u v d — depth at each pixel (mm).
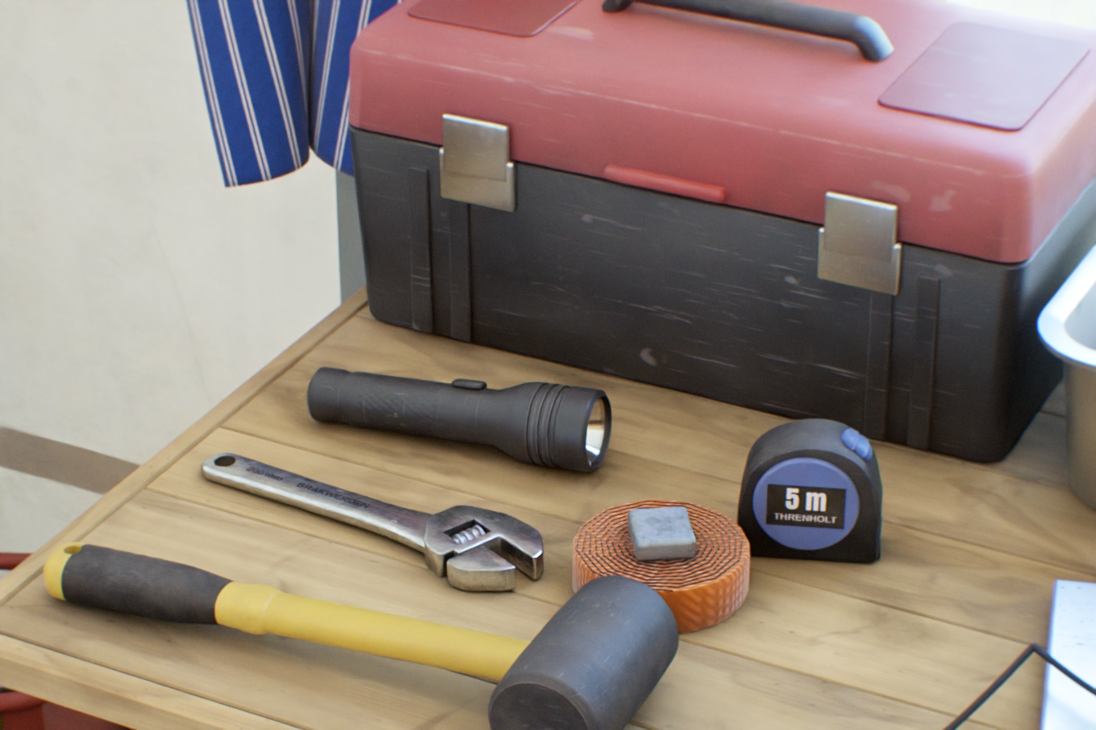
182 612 1471
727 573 1478
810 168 1568
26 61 2309
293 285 2280
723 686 1440
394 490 1598
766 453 1509
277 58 1927
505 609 1499
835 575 1522
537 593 1512
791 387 1643
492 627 1486
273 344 2318
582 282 1673
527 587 1516
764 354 1640
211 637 1482
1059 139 1558
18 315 2440
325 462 1624
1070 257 1626
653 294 1654
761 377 1649
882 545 1546
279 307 2297
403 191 1698
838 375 1625
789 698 1431
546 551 1545
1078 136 1584
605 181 1631
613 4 1683
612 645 1377
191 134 2262
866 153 1550
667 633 1412
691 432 1646
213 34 1926
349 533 1562
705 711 1423
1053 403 1669
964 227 1541
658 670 1403
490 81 1636
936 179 1537
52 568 1497
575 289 1678
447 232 1699
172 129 2269
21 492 2535
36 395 2473
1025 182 1521
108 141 2308
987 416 1594
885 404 1613
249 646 1475
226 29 1921
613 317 1675
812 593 1509
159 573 1479
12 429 2502
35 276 2411
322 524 1570
